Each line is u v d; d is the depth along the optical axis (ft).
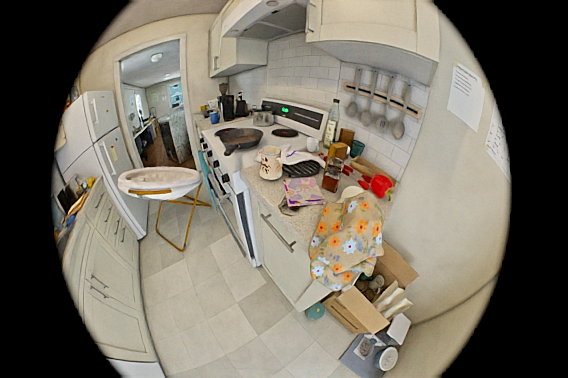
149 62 4.665
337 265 0.801
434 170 1.215
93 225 1.030
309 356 1.919
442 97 0.706
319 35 1.043
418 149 1.372
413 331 1.462
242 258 3.853
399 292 1.449
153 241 3.636
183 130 7.065
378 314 1.496
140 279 2.466
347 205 1.035
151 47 2.060
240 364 1.677
